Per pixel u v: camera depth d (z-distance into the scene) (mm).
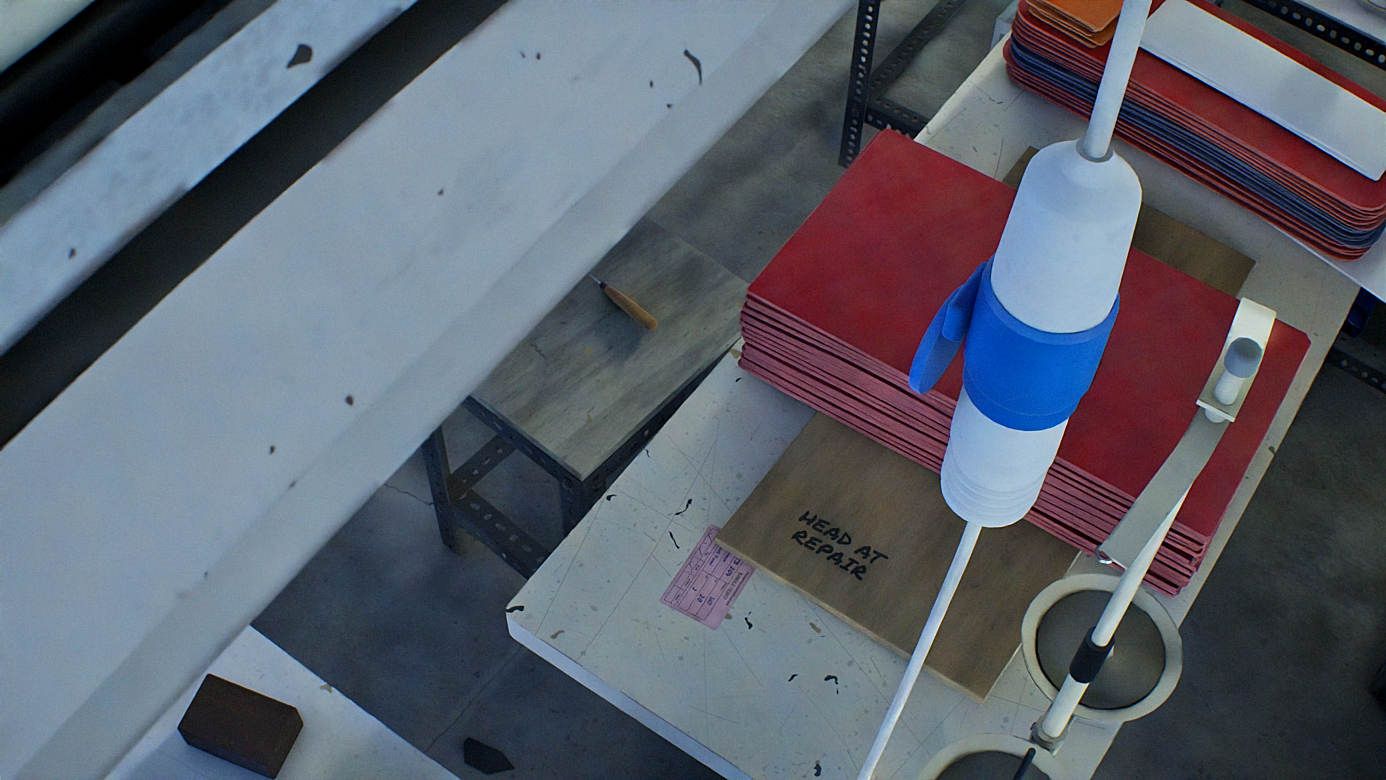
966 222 1586
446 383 332
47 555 272
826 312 1517
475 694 2258
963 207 1598
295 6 277
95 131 254
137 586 287
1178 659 1189
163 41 299
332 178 304
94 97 291
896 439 1557
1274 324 1514
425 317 328
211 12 304
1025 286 586
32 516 269
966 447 684
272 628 2316
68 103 271
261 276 296
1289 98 1738
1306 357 1661
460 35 322
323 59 292
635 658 1457
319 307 307
